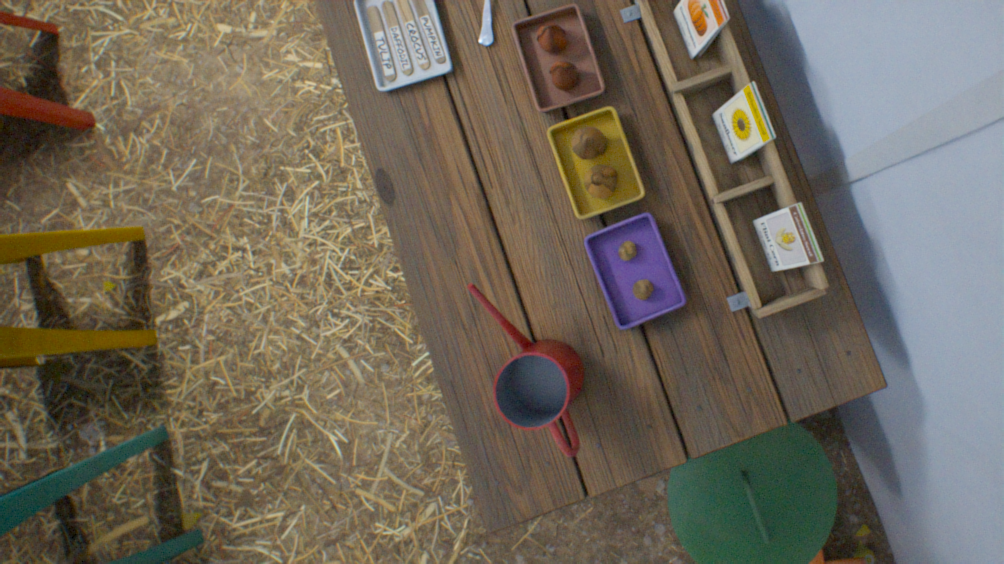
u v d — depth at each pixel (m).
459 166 0.845
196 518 1.593
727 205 0.826
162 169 1.678
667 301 0.823
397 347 1.632
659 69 0.857
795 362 0.819
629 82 0.854
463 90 0.854
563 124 0.827
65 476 1.360
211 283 1.650
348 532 1.590
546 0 0.866
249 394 1.623
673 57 0.844
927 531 1.099
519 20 0.840
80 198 1.673
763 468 1.076
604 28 0.862
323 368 1.628
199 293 1.648
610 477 0.807
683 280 0.830
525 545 1.585
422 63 0.851
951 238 0.577
